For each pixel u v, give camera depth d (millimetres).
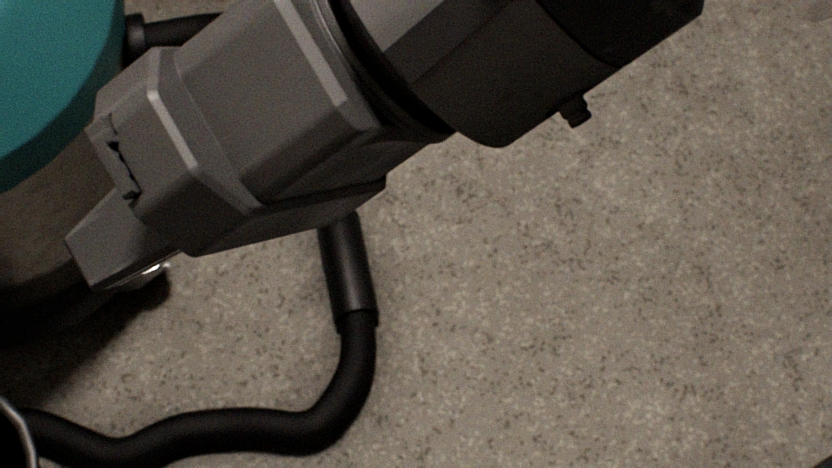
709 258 1396
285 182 407
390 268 1387
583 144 1445
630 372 1348
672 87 1474
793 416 1333
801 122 1459
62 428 1285
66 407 1326
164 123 396
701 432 1325
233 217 405
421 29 382
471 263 1391
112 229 467
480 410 1331
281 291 1376
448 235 1402
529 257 1394
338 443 1316
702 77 1479
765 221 1413
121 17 1104
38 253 1173
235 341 1355
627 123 1456
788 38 1499
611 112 1461
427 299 1375
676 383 1344
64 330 1357
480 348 1355
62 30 1034
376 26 385
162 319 1363
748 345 1360
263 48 400
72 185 1136
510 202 1418
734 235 1407
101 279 471
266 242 1397
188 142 397
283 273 1384
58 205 1138
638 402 1336
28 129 1027
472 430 1323
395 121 411
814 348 1360
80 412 1325
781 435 1325
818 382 1346
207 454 1310
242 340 1355
